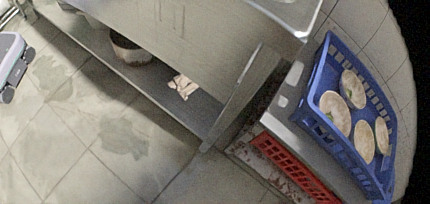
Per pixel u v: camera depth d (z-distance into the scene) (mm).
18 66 1009
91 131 999
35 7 1090
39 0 1120
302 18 206
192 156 972
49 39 1214
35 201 857
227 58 330
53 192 883
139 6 369
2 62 866
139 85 864
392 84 423
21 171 908
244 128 924
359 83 538
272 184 844
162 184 922
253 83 356
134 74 881
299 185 819
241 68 325
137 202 892
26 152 945
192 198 902
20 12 1372
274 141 700
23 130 990
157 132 1005
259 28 228
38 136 979
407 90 314
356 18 431
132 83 869
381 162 453
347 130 475
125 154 965
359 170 483
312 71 572
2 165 906
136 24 434
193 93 855
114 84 1087
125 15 430
